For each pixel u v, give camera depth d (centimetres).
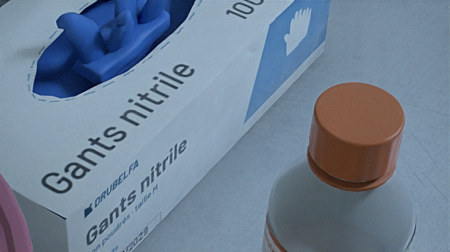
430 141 62.2
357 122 41.2
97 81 56.0
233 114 59.2
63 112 52.9
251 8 59.0
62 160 50.6
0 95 53.5
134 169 51.7
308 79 65.4
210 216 57.6
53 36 56.7
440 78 66.0
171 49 56.4
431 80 65.8
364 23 69.3
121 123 52.5
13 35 56.6
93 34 55.7
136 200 53.4
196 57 56.0
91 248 51.4
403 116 41.6
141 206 54.2
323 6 63.7
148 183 53.7
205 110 55.8
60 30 57.1
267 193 58.9
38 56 55.6
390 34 68.6
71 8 58.4
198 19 58.2
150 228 56.3
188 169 57.2
